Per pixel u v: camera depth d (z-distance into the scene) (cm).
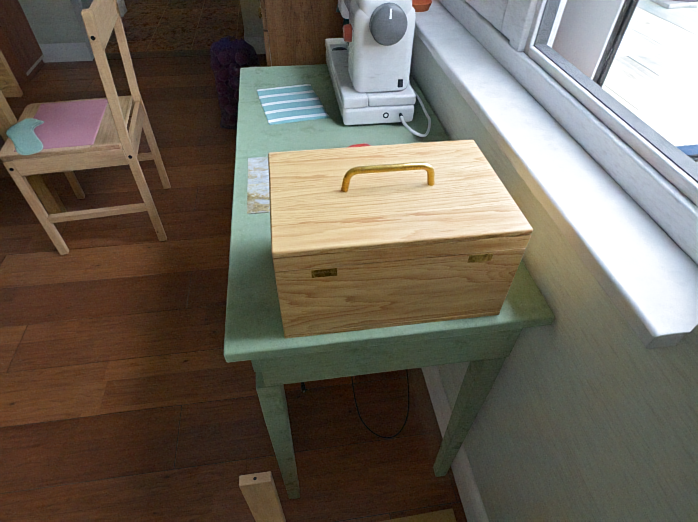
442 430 127.8
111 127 161.0
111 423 130.2
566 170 64.5
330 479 120.1
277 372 71.3
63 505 114.6
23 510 113.6
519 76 85.3
